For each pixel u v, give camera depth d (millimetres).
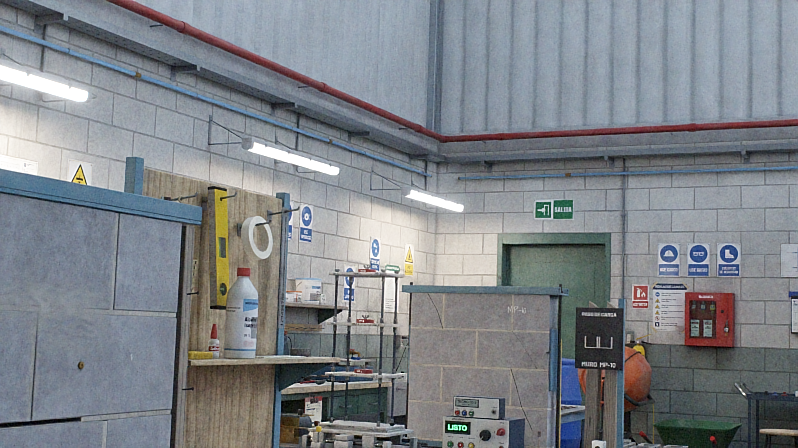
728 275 9613
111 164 6553
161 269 2269
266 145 7239
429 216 10723
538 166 10471
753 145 9459
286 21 8486
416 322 6106
